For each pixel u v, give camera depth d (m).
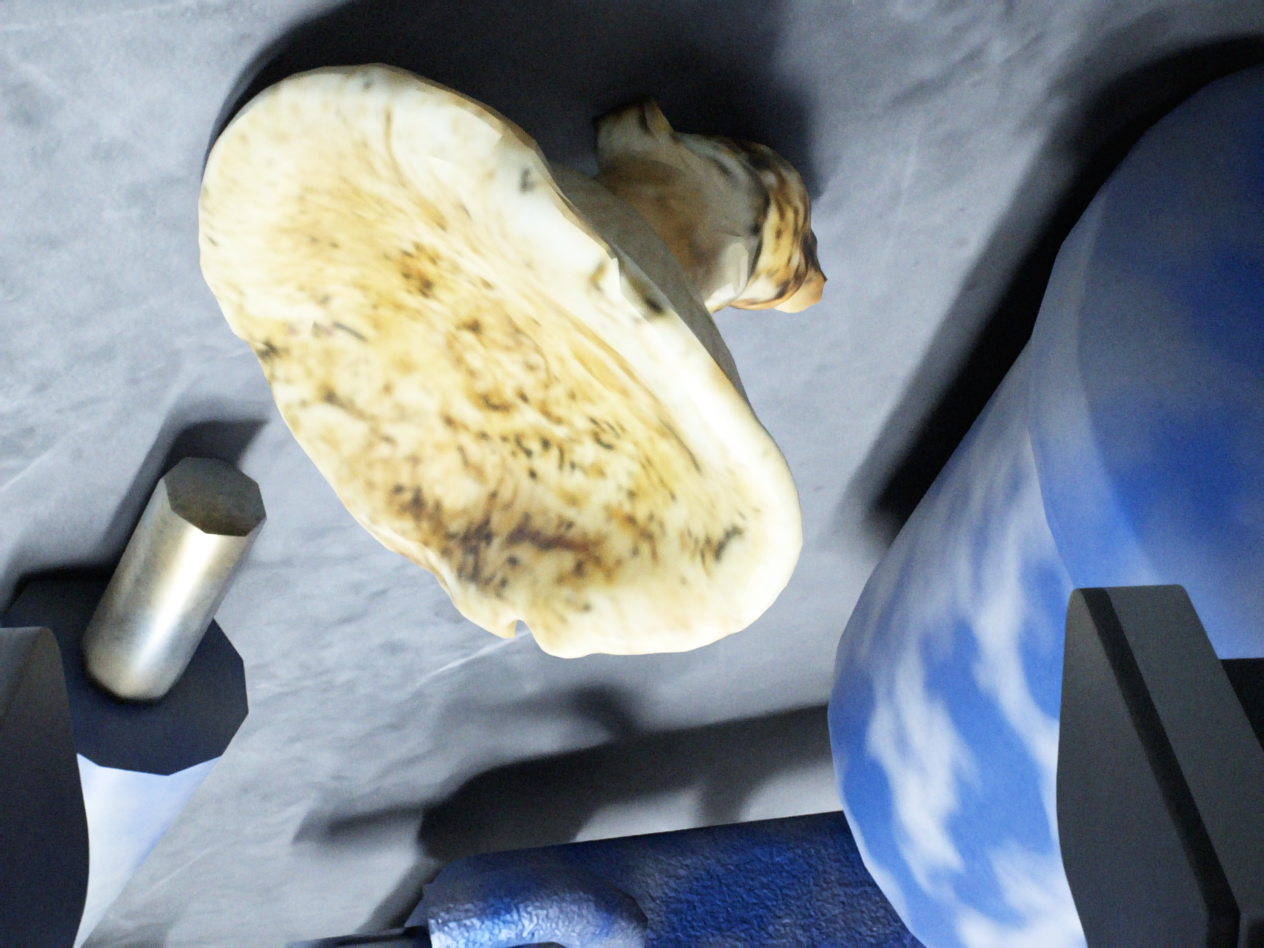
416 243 0.206
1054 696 0.243
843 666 0.305
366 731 0.332
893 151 0.245
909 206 0.256
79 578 0.269
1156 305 0.225
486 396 0.219
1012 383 0.259
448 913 0.318
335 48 0.203
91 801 0.258
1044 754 0.250
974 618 0.256
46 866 0.148
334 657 0.308
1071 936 0.269
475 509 0.225
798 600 0.340
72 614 0.265
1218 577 0.213
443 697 0.330
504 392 0.216
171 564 0.245
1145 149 0.239
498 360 0.213
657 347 0.183
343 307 0.220
